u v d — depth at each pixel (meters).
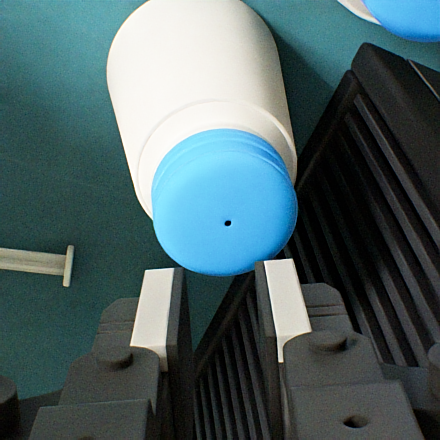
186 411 0.141
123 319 0.154
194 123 0.258
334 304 0.153
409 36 0.229
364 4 0.233
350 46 0.343
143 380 0.119
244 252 0.251
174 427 0.136
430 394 0.120
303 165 0.354
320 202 0.338
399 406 0.097
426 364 0.238
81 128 0.347
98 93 0.341
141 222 0.370
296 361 0.121
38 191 0.358
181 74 0.273
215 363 0.390
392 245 0.275
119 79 0.306
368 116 0.321
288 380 0.116
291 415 0.108
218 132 0.249
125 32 0.320
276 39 0.339
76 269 0.377
